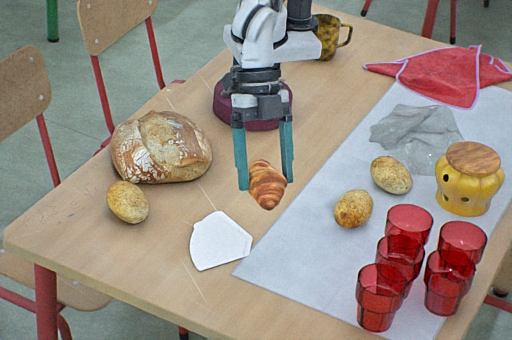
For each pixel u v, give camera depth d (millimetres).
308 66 2456
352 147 2188
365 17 4120
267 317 1746
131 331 2590
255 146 2161
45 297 1950
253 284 1810
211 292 1784
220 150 2138
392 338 1730
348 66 2472
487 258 1926
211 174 2066
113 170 2048
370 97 2364
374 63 2489
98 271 1803
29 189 3024
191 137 2019
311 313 1763
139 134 1997
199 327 1724
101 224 1908
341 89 2382
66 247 1847
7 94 2192
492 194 1988
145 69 3641
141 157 1985
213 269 1833
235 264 1849
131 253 1849
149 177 2000
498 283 2275
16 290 2675
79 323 2597
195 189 2021
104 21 2536
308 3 2185
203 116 2237
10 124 2212
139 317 2633
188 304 1755
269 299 1782
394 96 2375
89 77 3564
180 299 1763
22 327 2570
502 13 4253
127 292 1767
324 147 2180
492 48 3996
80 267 1807
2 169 3092
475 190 1970
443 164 2009
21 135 3245
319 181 2077
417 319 1773
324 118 2274
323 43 2449
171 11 4017
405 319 1771
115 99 3464
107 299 2125
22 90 2232
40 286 1935
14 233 1866
